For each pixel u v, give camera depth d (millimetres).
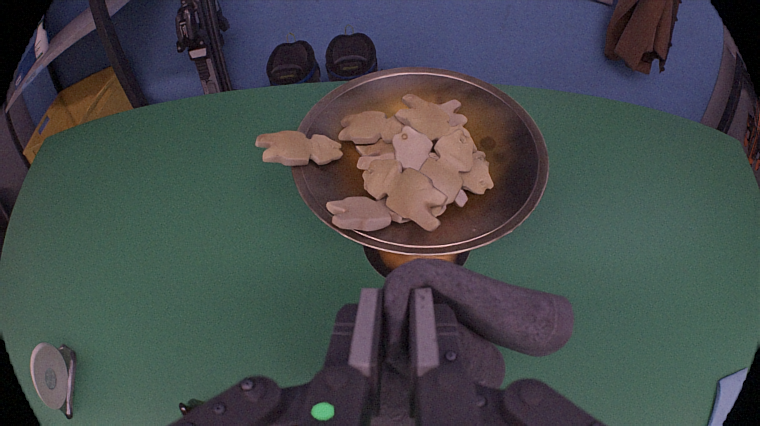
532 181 251
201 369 322
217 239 408
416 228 245
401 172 246
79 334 336
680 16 661
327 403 70
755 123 605
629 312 325
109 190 472
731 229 361
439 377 75
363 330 95
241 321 351
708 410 221
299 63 900
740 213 375
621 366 294
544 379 301
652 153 451
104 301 364
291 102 538
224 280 378
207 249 401
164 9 870
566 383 295
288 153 257
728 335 272
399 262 377
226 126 521
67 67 965
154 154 505
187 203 442
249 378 76
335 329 101
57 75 981
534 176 253
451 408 68
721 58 678
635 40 701
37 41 460
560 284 353
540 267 366
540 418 62
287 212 423
